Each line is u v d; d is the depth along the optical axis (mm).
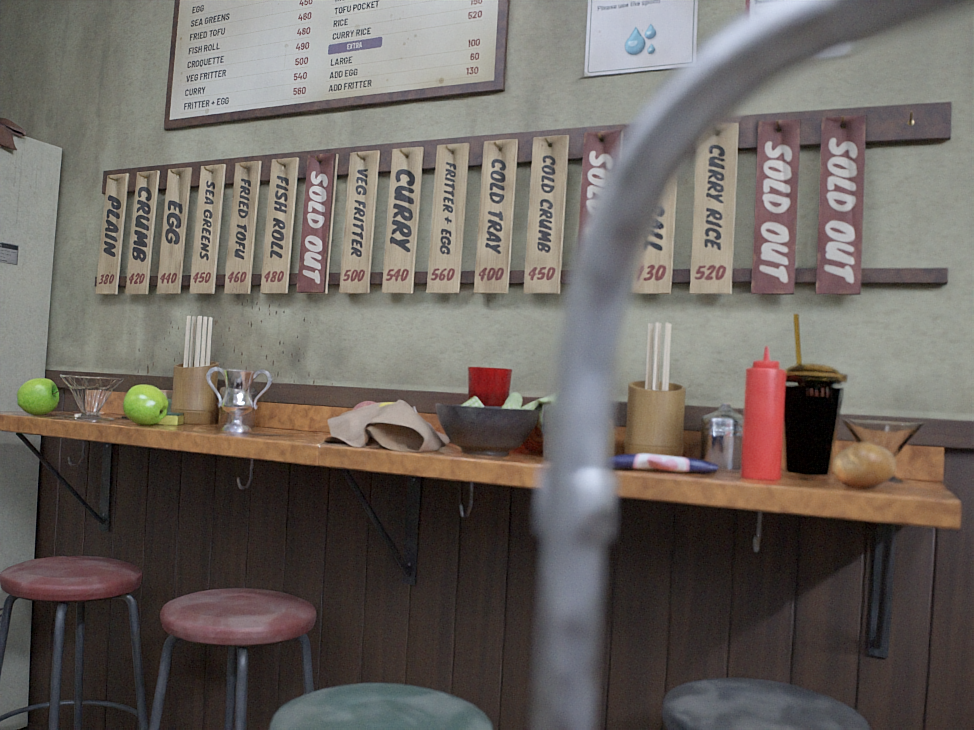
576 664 427
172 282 2005
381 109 1820
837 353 1419
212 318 1989
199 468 1984
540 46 1672
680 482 1182
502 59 1690
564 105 1645
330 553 1821
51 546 2186
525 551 1636
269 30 1942
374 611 1769
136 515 2062
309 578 1841
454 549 1699
